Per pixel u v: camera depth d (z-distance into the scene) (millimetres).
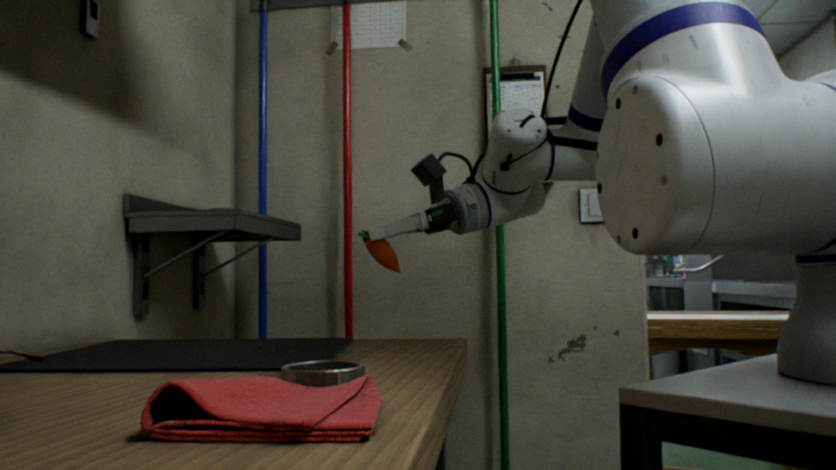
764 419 476
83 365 789
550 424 1649
